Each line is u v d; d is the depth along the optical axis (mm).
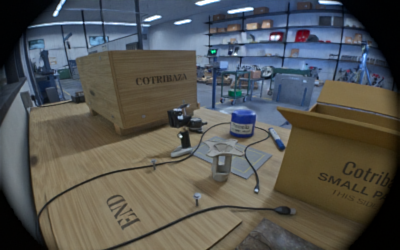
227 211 274
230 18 8979
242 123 520
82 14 8418
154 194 312
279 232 239
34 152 466
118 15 10465
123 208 279
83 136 571
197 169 395
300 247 212
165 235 234
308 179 274
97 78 548
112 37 13703
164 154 458
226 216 264
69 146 503
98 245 213
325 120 158
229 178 364
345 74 6031
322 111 389
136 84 503
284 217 266
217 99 4646
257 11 7902
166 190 321
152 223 253
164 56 531
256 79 4288
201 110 836
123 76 469
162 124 666
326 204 266
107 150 481
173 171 376
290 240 225
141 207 282
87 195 305
